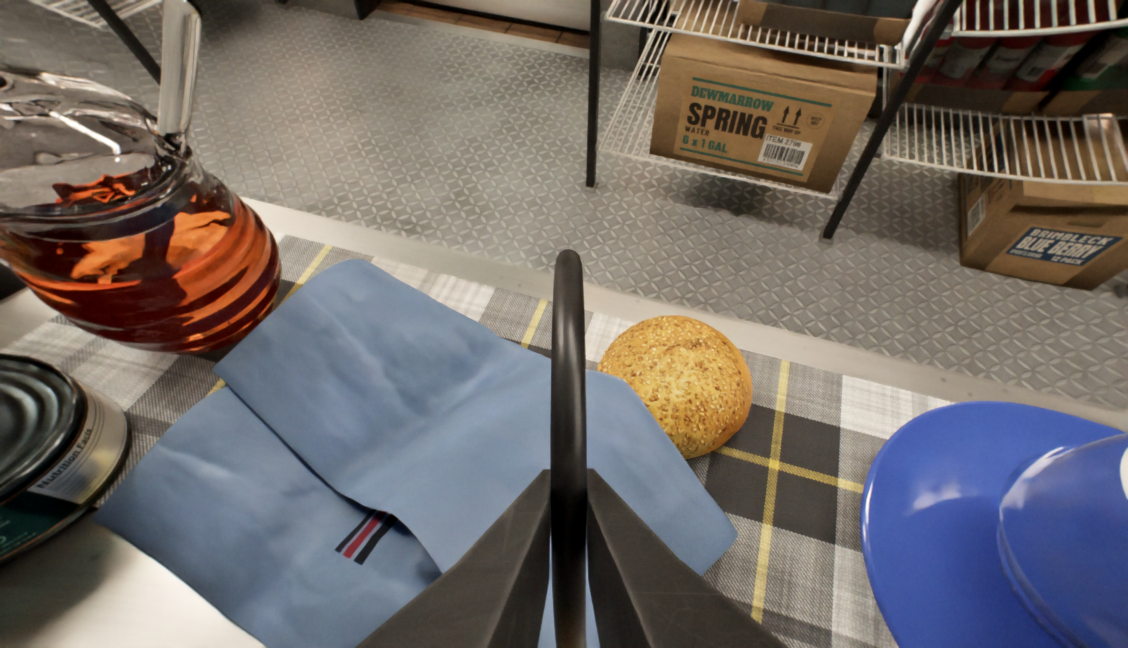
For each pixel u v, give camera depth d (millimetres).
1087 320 1427
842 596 233
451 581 81
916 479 245
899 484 243
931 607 217
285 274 325
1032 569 194
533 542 94
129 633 226
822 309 1431
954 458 252
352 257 334
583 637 130
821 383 291
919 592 220
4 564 242
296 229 348
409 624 72
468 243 1534
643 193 1666
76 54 1932
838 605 231
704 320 316
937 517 237
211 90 1897
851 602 232
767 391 288
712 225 1596
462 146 1771
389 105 1884
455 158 1737
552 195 1652
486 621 72
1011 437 258
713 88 1322
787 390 289
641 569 84
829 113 1282
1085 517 182
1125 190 1333
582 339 119
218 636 224
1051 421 261
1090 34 1284
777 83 1267
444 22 2202
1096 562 179
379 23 2184
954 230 1605
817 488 259
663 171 1725
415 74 1993
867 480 242
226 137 1765
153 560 239
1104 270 1430
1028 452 255
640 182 1694
